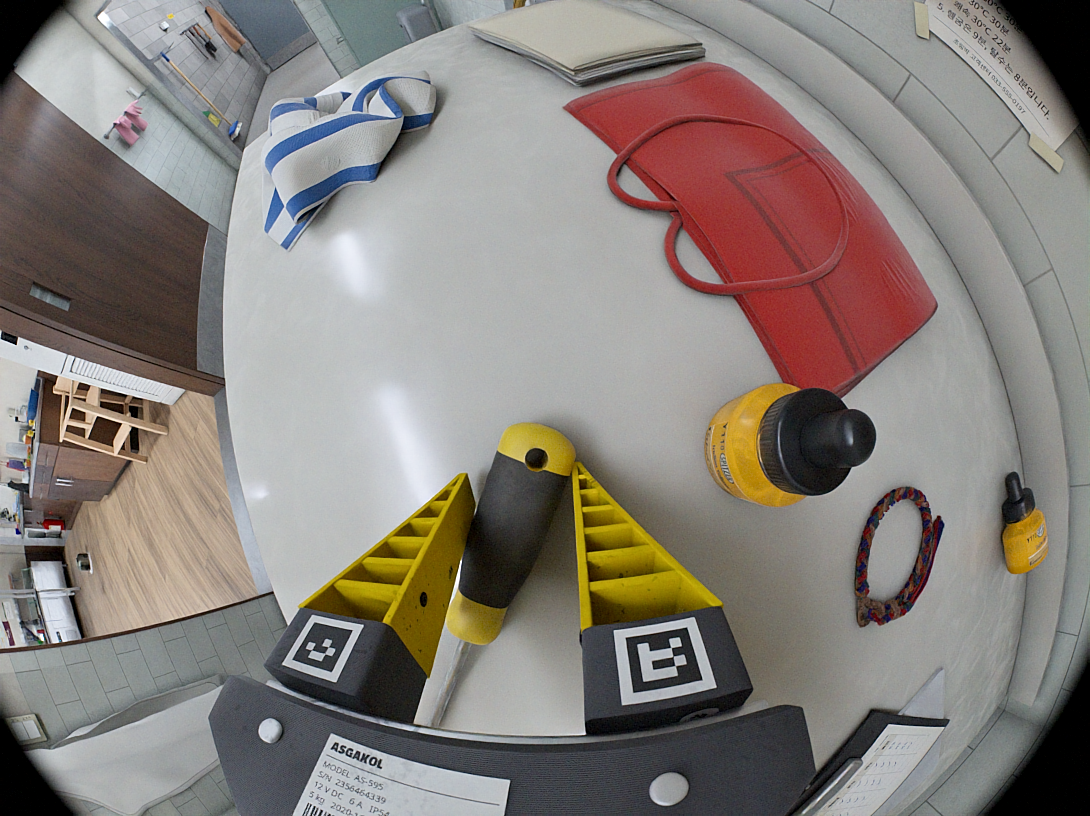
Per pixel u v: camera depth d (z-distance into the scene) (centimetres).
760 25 16.7
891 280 13.5
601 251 17.8
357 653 6.1
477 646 14.9
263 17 162.1
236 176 176.6
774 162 16.4
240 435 19.4
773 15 14.7
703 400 15.7
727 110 17.4
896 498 12.0
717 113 17.7
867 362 13.8
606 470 15.8
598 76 20.3
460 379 17.6
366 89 19.1
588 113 19.5
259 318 21.0
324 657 5.9
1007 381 10.4
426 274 19.1
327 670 5.5
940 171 10.4
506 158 20.2
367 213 21.1
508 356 17.4
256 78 218.4
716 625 5.7
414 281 19.2
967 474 11.2
